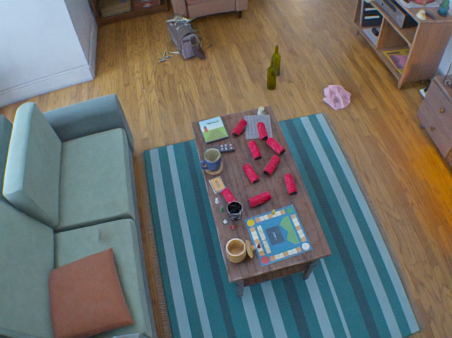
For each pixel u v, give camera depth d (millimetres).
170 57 3321
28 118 1838
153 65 3271
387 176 2454
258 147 2072
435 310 1888
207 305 2031
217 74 3137
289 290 2053
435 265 2051
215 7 3430
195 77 3132
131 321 1536
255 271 1667
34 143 1814
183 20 3135
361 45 3307
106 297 1556
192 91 3033
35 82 3063
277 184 1928
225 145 2066
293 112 2836
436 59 2670
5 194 1569
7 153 1888
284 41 3369
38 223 1747
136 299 1657
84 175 2099
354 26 3498
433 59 2663
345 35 3406
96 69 3313
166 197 2460
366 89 2953
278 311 1986
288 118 2803
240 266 1686
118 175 2072
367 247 2164
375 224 2248
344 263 2119
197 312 2010
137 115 2917
